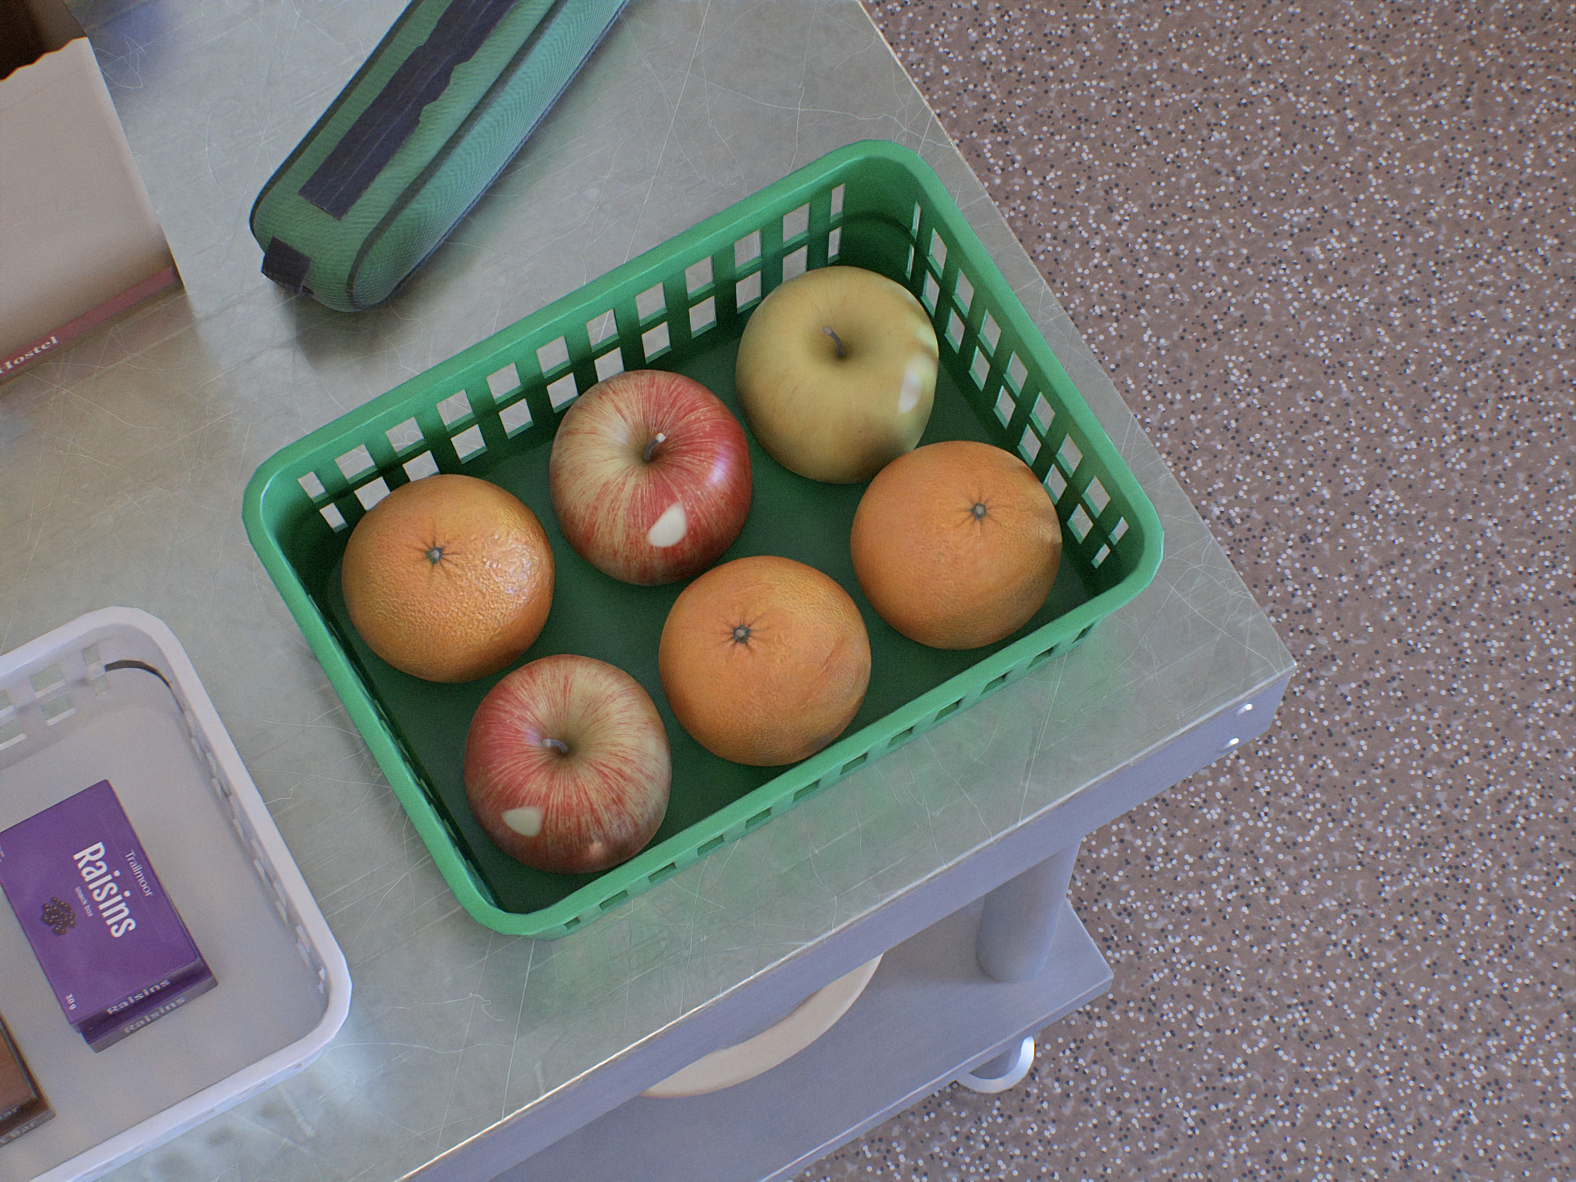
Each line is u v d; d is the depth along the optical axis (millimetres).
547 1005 1419
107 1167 1388
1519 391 2449
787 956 1424
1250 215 2486
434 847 1350
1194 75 2516
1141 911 2348
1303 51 2521
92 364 1496
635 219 1513
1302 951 2340
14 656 1387
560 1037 1415
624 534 1410
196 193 1517
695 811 1438
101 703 1443
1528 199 2488
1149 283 2472
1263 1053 2322
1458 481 2431
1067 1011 2046
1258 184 2492
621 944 1425
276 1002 1417
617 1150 2005
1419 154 2498
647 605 1463
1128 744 1448
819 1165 2303
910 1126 2309
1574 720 2383
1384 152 2499
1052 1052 2322
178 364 1495
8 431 1487
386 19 1539
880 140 1522
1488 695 2388
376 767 1446
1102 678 1455
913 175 1426
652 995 1420
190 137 1524
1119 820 2366
